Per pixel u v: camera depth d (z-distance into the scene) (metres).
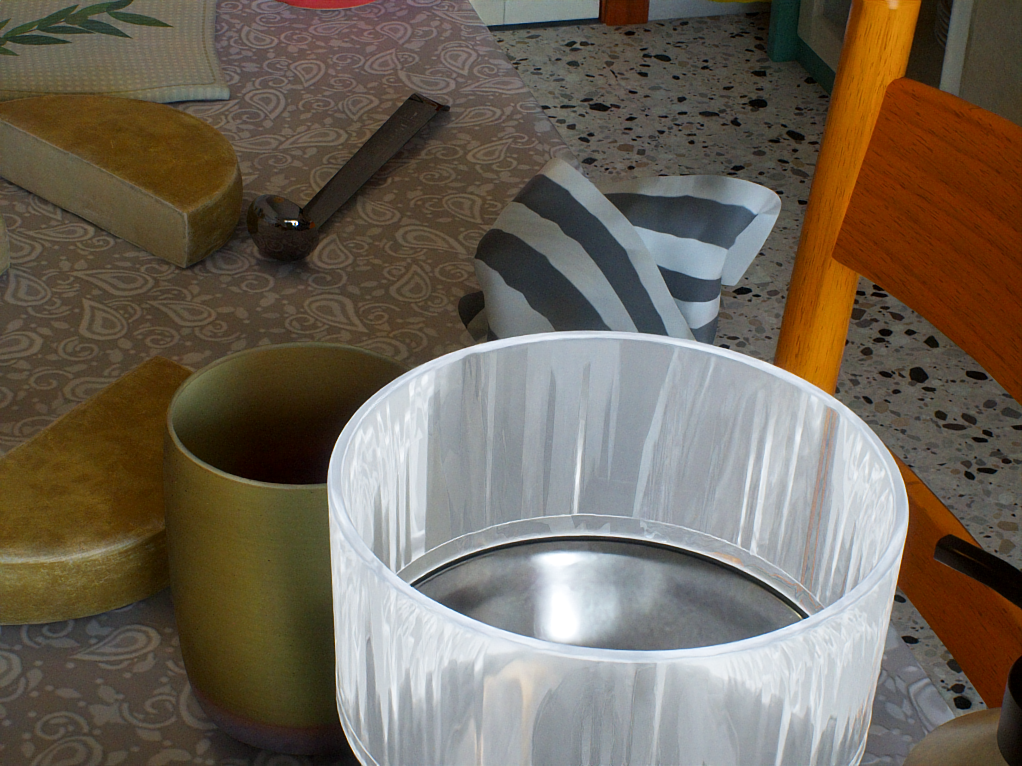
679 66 3.035
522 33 3.119
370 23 1.120
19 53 1.044
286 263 0.894
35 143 0.923
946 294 0.944
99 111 0.948
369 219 0.930
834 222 1.015
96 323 0.846
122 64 1.035
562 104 2.909
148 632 0.681
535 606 0.612
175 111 0.954
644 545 0.612
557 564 0.612
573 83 2.971
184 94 1.020
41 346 0.830
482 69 1.070
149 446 0.721
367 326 0.851
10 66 1.024
